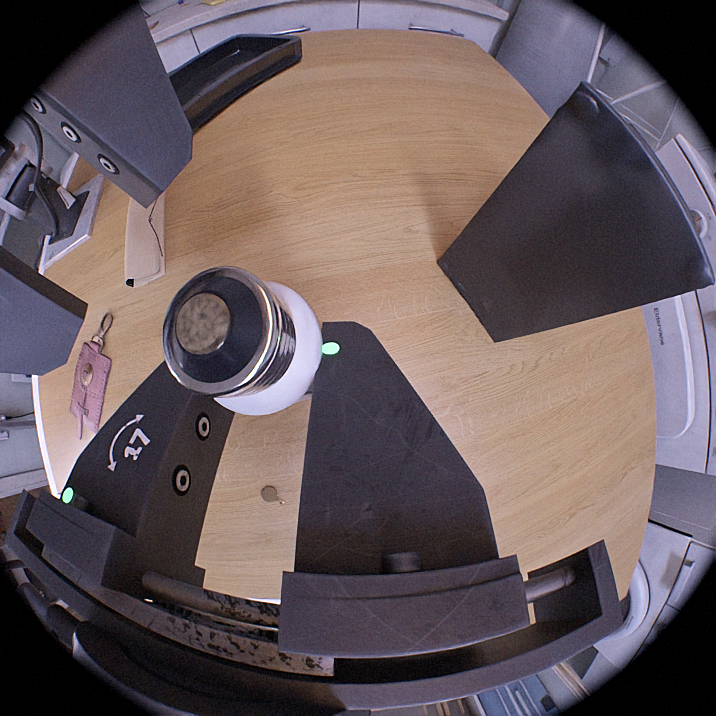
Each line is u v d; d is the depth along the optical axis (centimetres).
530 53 48.5
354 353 7.7
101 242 27.3
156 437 5.5
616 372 27.8
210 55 27.5
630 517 25.5
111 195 28.2
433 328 27.4
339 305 27.3
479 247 20.3
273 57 27.8
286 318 5.9
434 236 28.4
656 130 35.3
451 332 27.4
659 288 7.8
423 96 31.4
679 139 13.9
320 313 27.1
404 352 27.0
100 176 27.4
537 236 14.2
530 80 60.7
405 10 32.3
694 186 16.1
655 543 29.9
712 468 18.7
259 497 25.1
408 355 27.0
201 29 27.3
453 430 26.4
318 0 27.8
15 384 51.1
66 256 27.0
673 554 22.3
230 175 28.6
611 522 25.4
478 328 27.5
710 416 21.9
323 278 27.5
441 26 37.0
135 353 26.0
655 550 29.0
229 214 28.0
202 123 29.7
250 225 27.9
